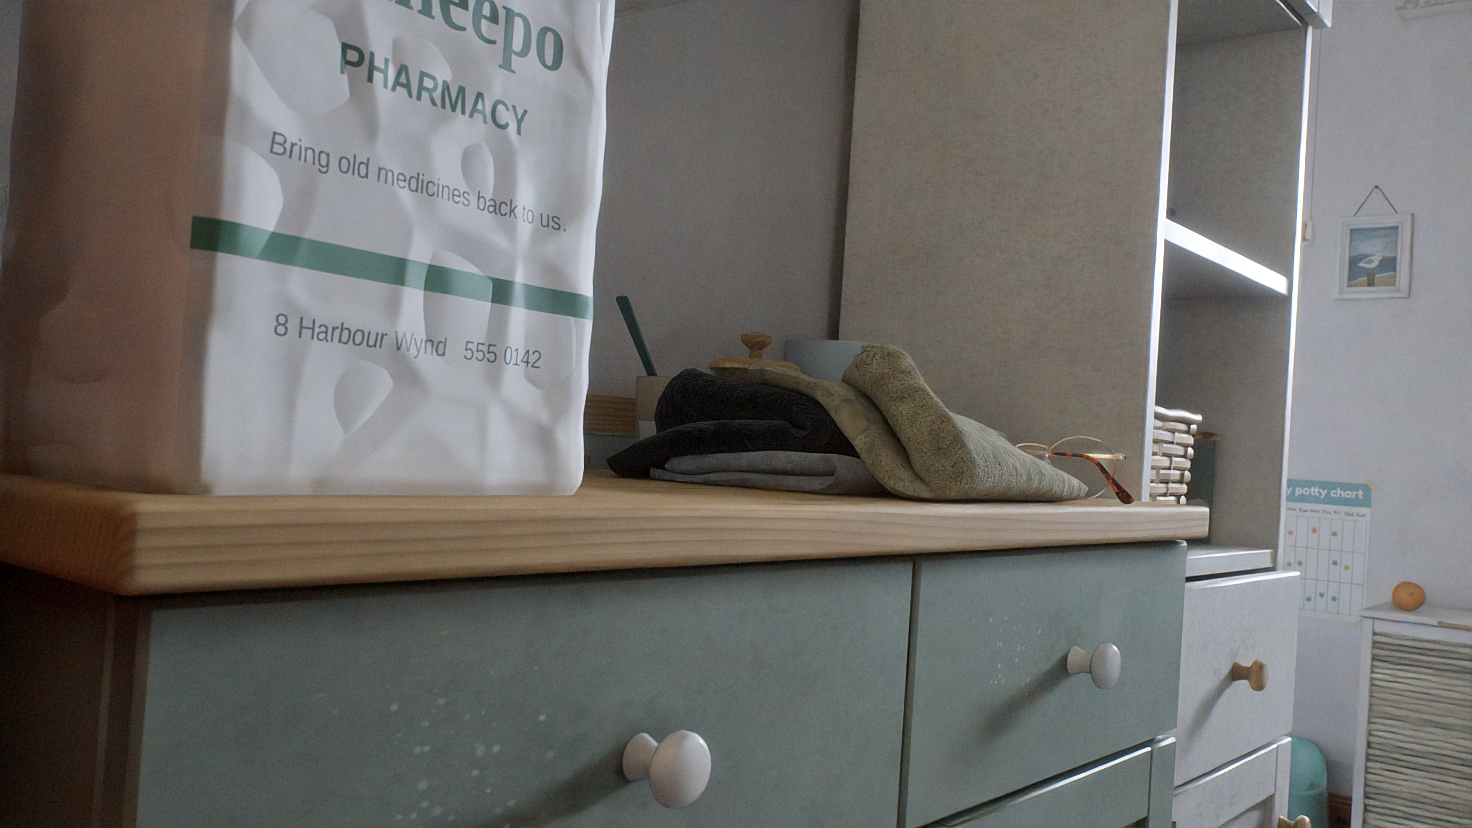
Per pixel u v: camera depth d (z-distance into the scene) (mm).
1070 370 1040
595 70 486
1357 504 3102
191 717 336
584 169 483
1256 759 1196
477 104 436
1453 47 3028
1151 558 872
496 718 419
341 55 389
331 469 389
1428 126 3053
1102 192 1031
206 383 352
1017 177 1082
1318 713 3132
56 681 356
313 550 351
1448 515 2975
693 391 715
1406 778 2714
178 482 349
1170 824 921
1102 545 816
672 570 488
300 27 374
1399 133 3093
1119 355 1013
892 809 617
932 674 643
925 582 634
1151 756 888
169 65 353
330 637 368
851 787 588
